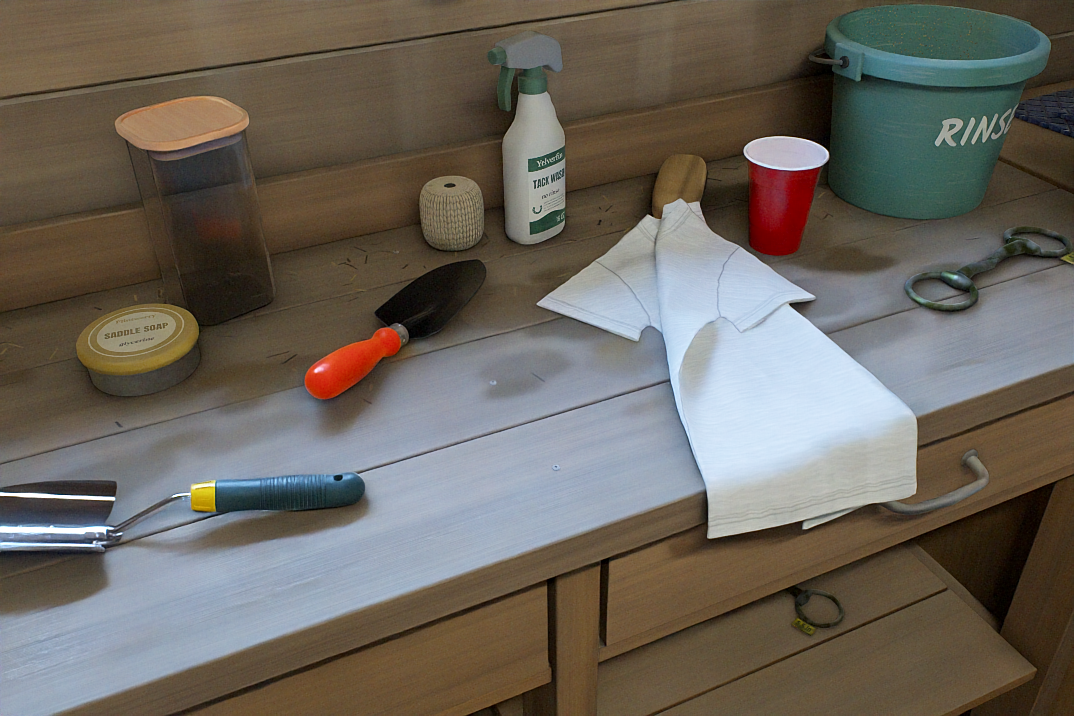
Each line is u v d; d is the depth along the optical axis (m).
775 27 1.346
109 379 0.937
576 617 0.894
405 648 0.817
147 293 1.109
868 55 1.132
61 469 0.859
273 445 0.881
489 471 0.847
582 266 1.144
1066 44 1.607
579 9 1.210
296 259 1.170
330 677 0.797
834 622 1.518
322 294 1.101
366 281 1.124
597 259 1.147
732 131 1.377
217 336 1.033
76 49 0.999
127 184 1.088
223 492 0.775
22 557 0.771
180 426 0.906
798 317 1.017
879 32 1.296
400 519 0.800
